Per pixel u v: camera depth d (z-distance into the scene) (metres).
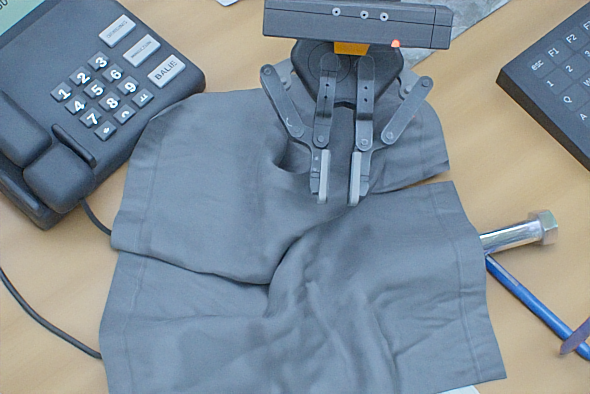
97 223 0.752
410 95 0.694
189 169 0.794
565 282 0.768
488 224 0.788
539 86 0.820
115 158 0.780
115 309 0.742
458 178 0.805
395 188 0.794
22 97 0.794
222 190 0.781
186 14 0.869
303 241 0.742
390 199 0.793
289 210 0.733
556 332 0.746
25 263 0.764
